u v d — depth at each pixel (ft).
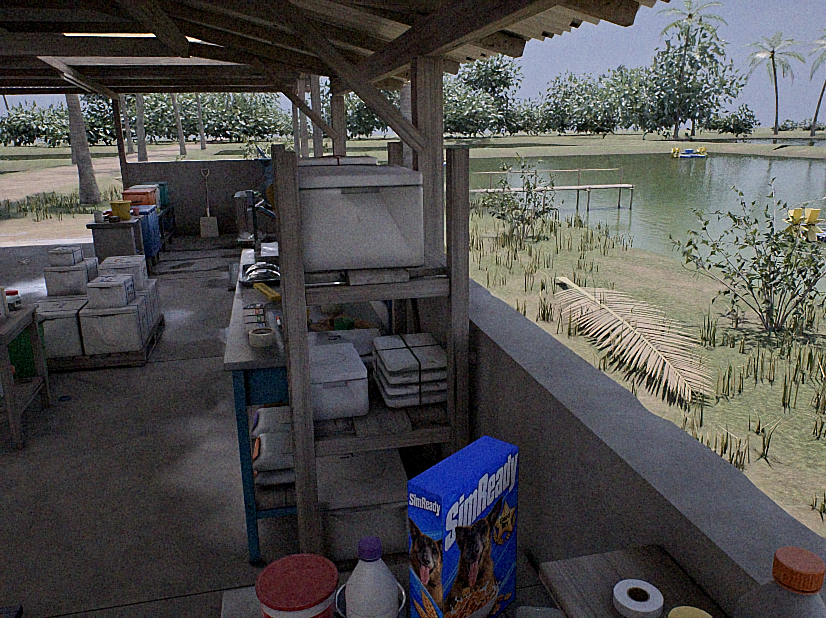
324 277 5.054
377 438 5.351
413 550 3.499
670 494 2.859
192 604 7.940
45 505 10.104
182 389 14.540
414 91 7.166
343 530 5.692
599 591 2.593
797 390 12.761
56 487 10.611
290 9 6.526
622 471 3.177
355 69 6.791
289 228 4.755
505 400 4.758
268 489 8.880
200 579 8.379
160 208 32.262
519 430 4.521
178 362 16.237
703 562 2.592
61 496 10.346
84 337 15.637
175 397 14.110
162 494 10.354
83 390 14.579
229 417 13.084
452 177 4.928
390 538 5.800
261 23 11.885
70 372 15.686
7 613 6.973
